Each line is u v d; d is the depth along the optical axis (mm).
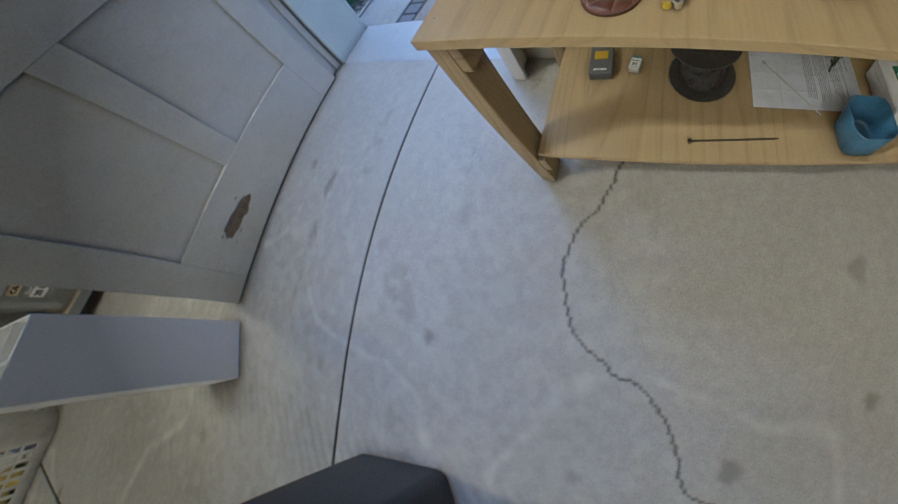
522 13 370
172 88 372
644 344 615
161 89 343
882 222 751
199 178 445
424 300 629
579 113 747
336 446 366
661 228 761
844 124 664
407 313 604
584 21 359
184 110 408
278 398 387
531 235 743
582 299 666
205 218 444
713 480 440
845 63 833
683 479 443
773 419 514
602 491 421
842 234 741
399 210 752
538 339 610
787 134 718
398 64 1049
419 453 412
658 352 606
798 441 480
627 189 814
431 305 625
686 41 350
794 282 685
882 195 791
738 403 540
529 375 562
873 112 692
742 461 463
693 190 813
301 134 849
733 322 641
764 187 815
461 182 810
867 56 352
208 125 482
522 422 499
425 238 717
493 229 745
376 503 236
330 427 389
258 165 654
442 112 932
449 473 399
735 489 425
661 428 511
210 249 443
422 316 607
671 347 612
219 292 439
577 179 826
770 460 460
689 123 734
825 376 559
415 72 1025
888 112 646
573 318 642
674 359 598
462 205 775
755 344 612
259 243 622
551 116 742
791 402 533
